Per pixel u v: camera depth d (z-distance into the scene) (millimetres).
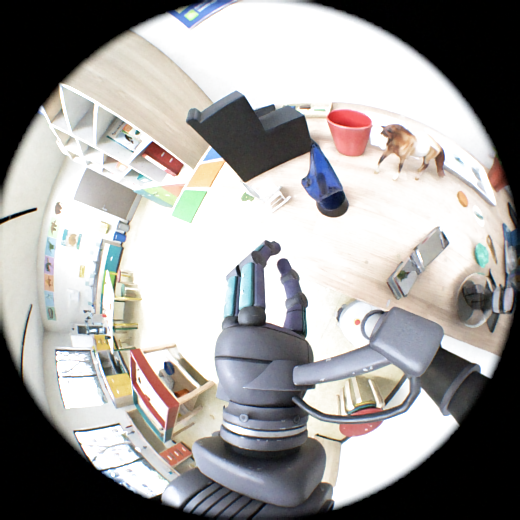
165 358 1417
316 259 263
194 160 597
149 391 943
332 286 241
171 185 947
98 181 2076
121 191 2804
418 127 148
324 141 298
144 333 2030
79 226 2087
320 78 226
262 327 55
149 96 242
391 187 210
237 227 357
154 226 2435
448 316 106
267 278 1254
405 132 93
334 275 243
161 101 298
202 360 1375
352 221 244
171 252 1953
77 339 1829
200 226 419
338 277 239
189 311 1578
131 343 2311
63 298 1785
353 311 704
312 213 283
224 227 375
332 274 245
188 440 1185
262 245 98
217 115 183
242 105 174
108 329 1768
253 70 261
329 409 737
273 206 325
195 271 1645
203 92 402
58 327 1443
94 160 687
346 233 246
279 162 333
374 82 129
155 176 949
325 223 267
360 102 249
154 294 1999
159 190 1176
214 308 1429
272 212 323
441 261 138
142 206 3171
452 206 119
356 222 240
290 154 312
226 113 183
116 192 2689
